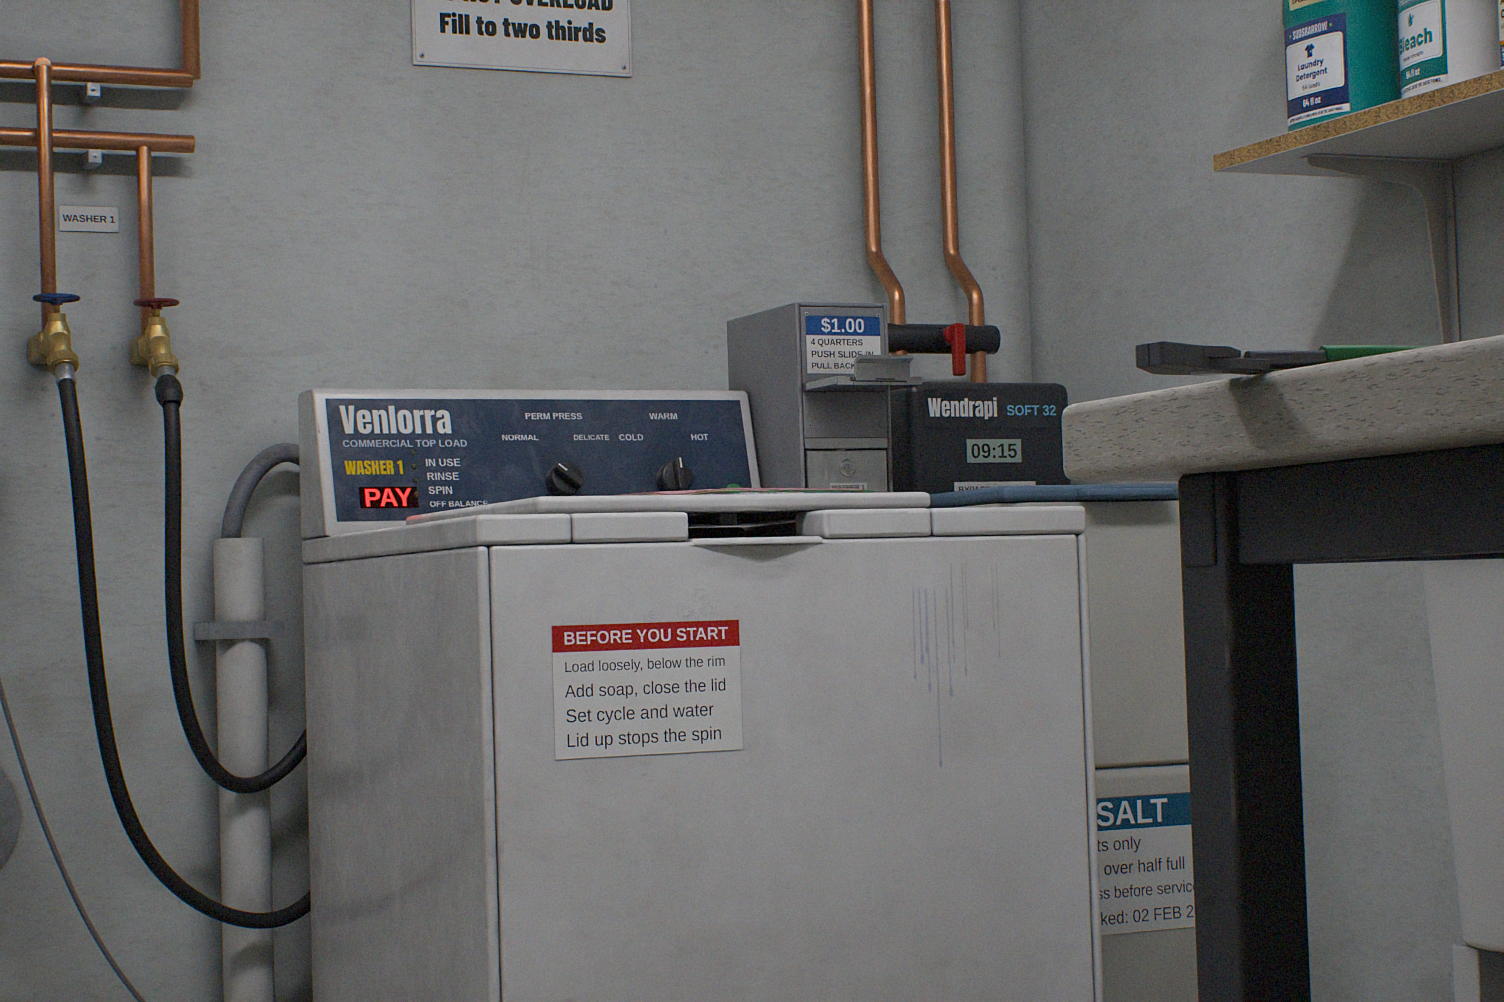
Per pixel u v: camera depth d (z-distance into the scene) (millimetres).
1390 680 3072
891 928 2781
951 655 2825
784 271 3645
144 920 3252
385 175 3422
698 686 2705
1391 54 2912
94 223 3267
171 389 3134
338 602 3073
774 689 2740
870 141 3670
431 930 2769
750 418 3383
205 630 3238
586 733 2654
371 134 3417
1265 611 1158
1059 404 3544
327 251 3386
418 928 2809
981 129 3781
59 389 3075
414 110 3442
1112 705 3206
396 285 3421
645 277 3561
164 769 3271
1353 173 2920
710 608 2715
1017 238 3796
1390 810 3075
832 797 2761
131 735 3257
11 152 3233
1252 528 1143
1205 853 1168
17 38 3243
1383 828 3087
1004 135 3796
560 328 3509
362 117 3413
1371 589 3101
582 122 3536
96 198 3271
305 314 3370
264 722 3251
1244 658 1153
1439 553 1033
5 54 3236
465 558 2653
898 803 2791
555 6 3525
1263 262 3286
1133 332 3553
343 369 3387
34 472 3225
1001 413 3507
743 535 3255
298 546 3352
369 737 2965
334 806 3098
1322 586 3186
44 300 3128
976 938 2821
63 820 3219
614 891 2658
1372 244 3092
